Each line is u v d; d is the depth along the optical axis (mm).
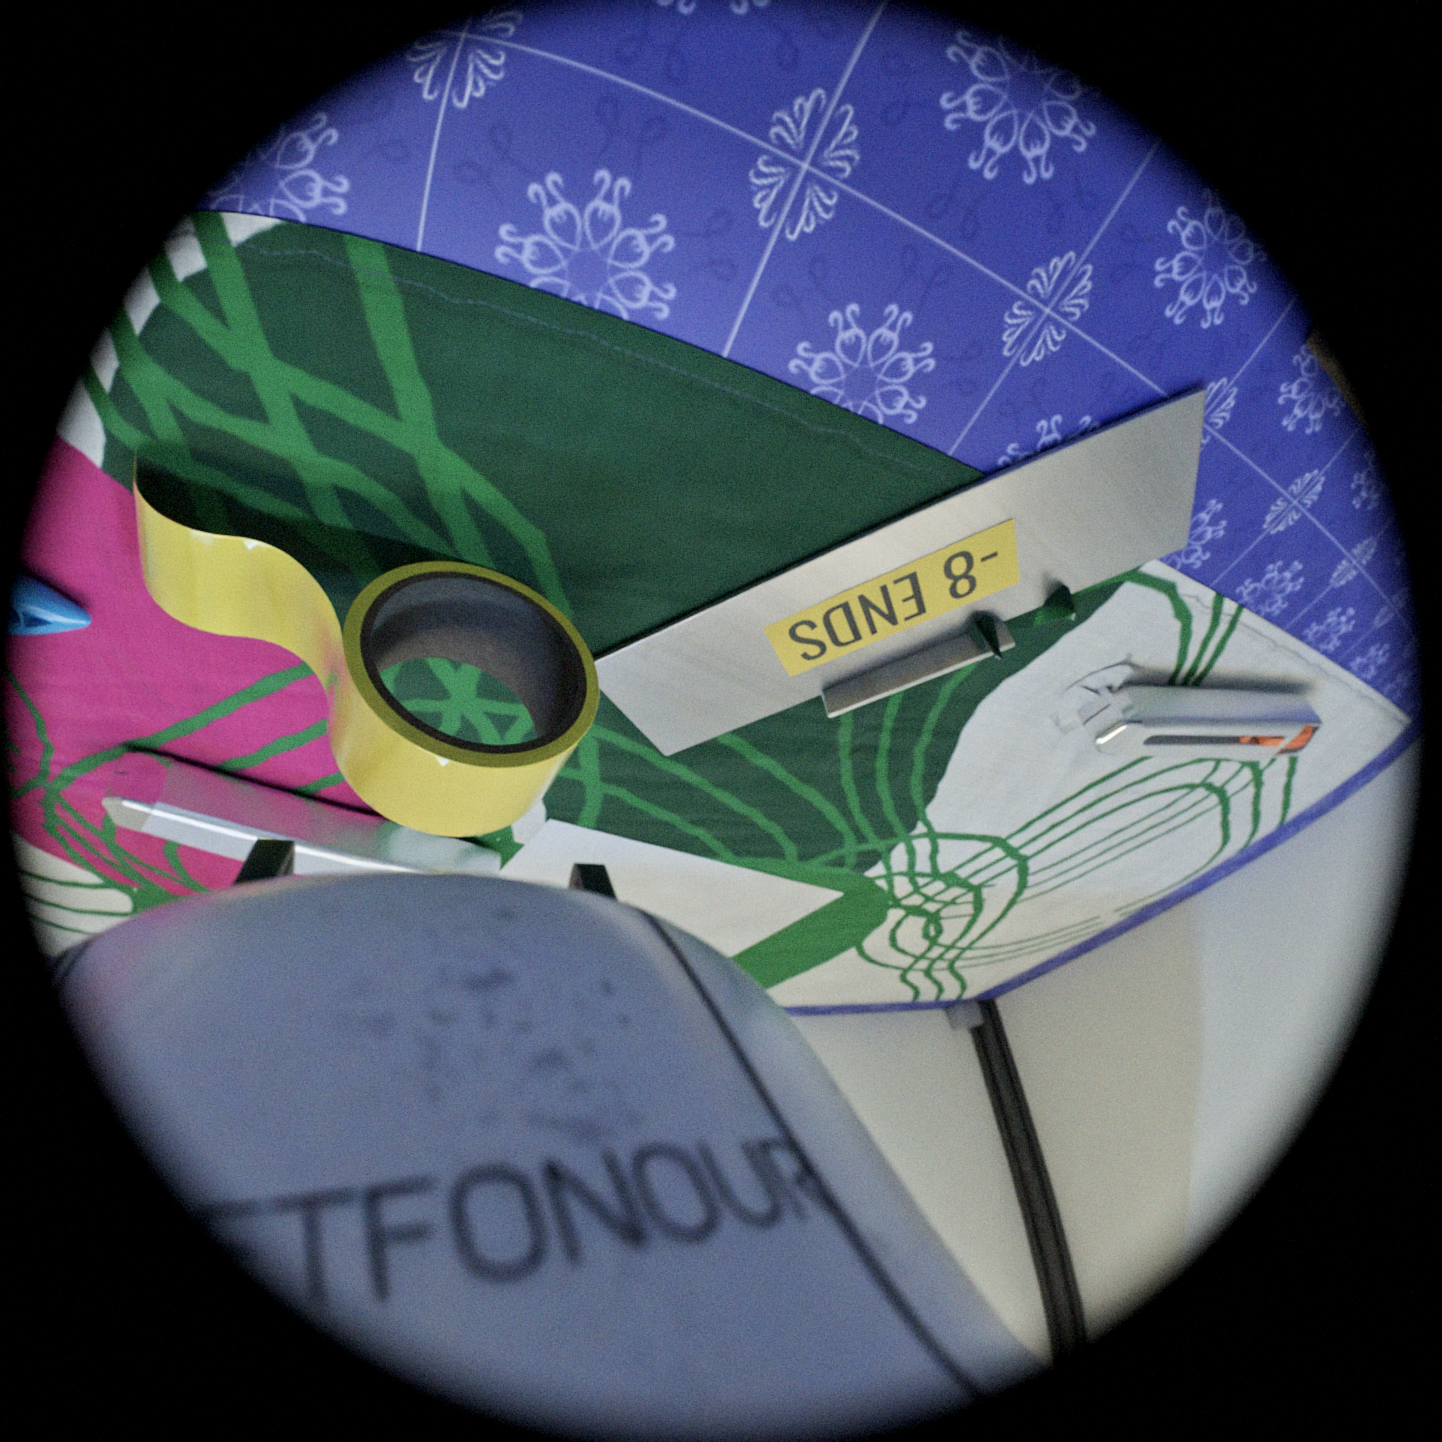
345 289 120
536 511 169
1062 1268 556
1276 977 457
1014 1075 676
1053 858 408
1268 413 167
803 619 207
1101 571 206
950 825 347
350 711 141
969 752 291
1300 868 457
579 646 182
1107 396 161
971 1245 565
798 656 220
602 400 148
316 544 166
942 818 339
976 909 464
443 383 139
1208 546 208
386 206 111
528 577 185
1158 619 234
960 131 111
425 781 144
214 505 152
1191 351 151
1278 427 171
